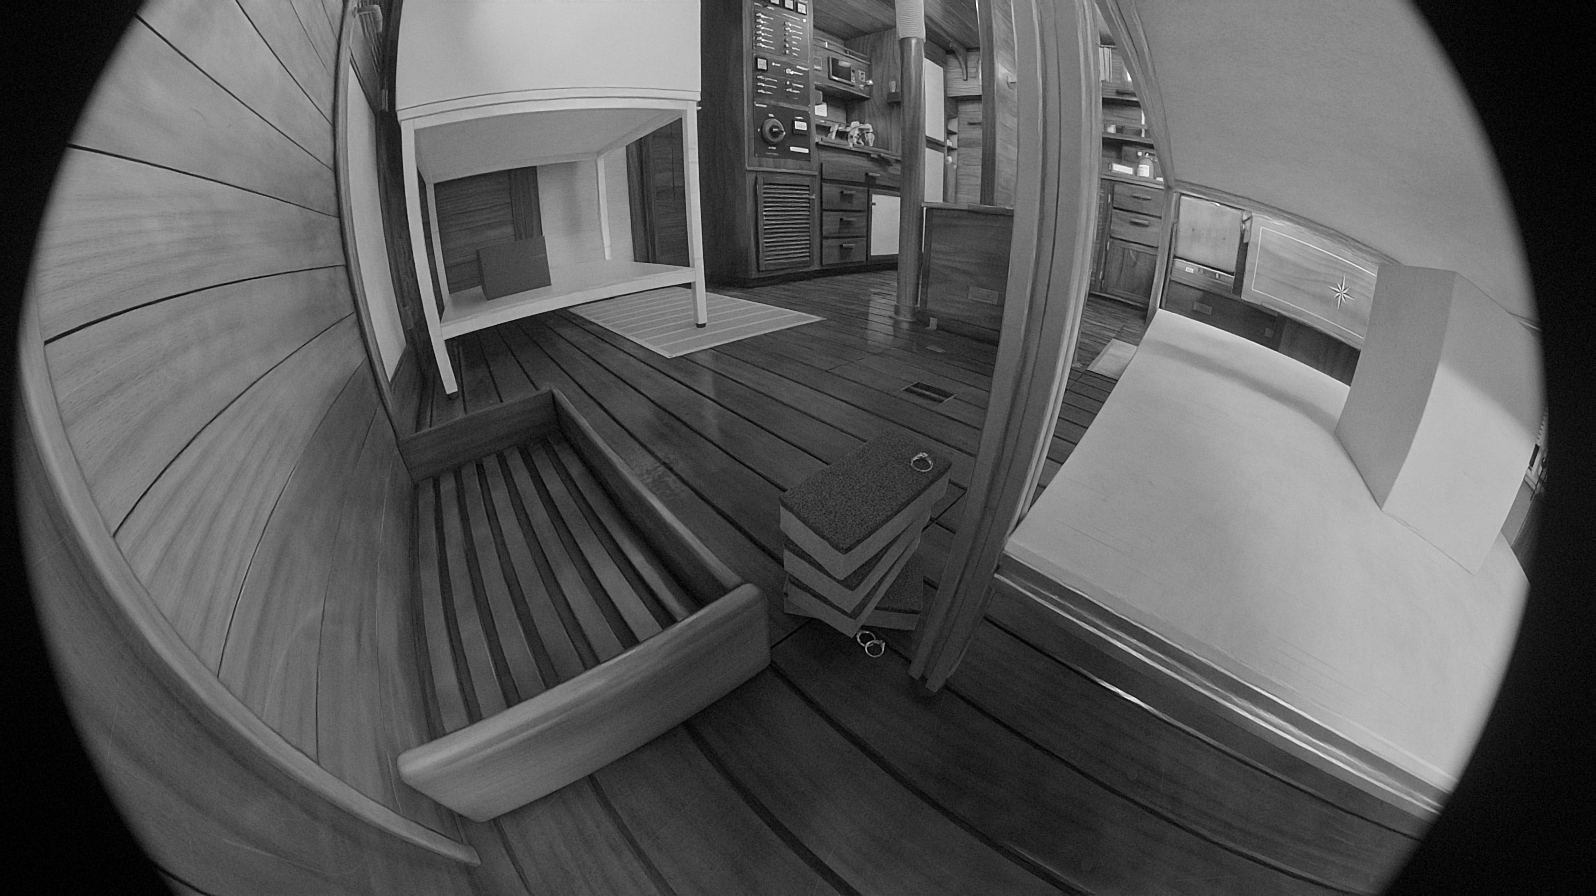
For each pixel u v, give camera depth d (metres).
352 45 0.338
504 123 1.004
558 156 1.740
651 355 1.300
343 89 0.337
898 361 1.213
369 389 0.533
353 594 0.265
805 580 0.387
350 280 0.490
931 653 0.340
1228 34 0.146
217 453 0.115
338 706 0.155
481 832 0.205
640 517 0.514
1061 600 0.229
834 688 0.377
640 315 1.806
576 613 0.413
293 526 0.198
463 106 0.749
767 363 1.201
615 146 1.665
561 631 0.389
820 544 0.337
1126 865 0.152
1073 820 0.211
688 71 1.098
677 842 0.236
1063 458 0.730
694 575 0.424
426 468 0.632
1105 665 0.348
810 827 0.252
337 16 0.217
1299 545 0.175
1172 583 0.186
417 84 0.627
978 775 0.276
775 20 1.653
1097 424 0.371
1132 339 1.590
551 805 0.248
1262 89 0.194
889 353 1.273
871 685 0.377
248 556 0.125
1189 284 1.600
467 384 1.165
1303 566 0.156
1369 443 0.210
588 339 1.516
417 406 0.974
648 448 0.803
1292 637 0.117
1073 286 0.171
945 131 2.851
